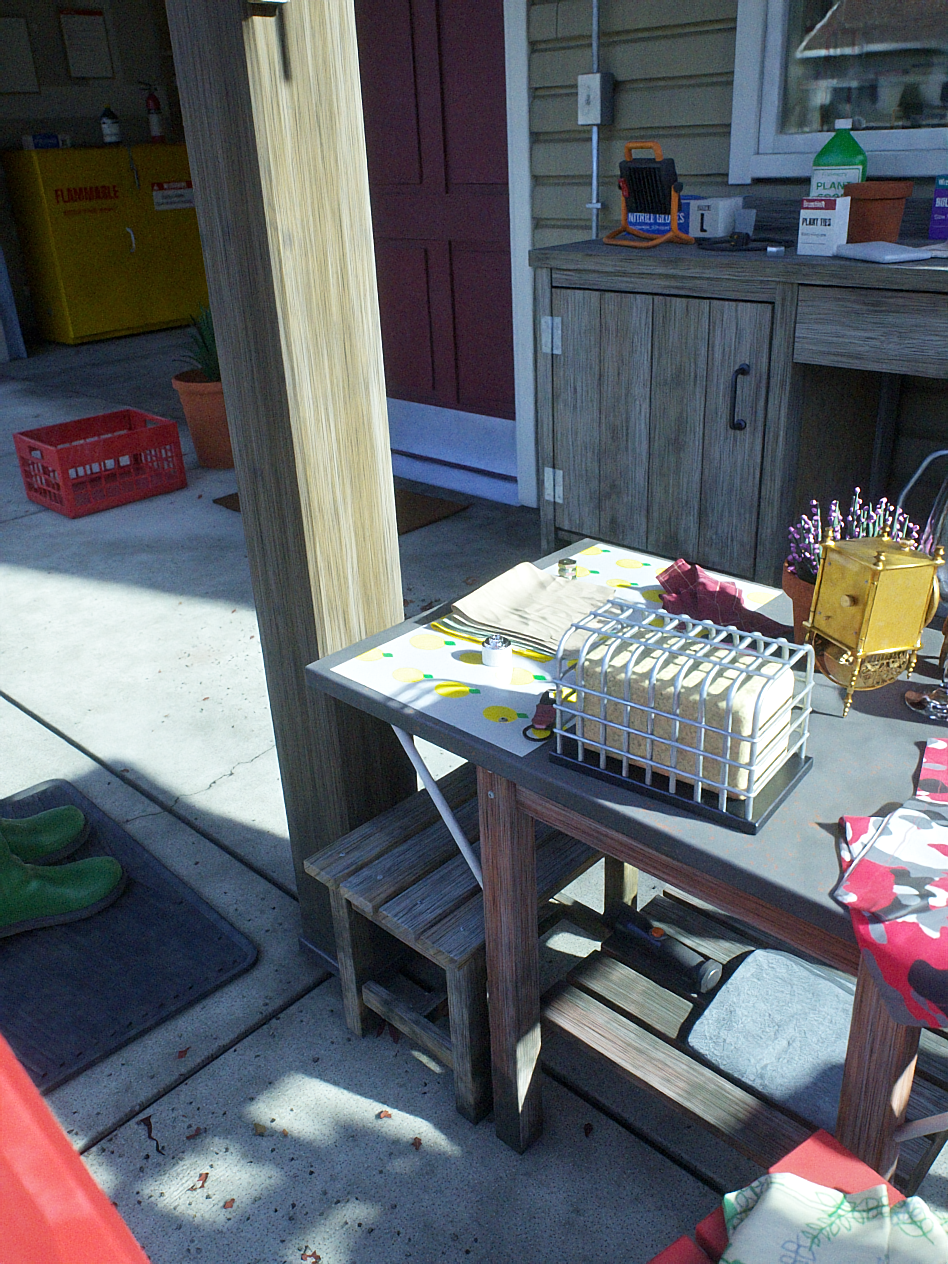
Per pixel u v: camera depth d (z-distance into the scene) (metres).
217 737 2.159
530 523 3.249
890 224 2.090
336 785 1.349
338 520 1.223
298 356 1.121
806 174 2.410
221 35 1.009
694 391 2.156
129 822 1.901
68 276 6.359
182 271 6.890
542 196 2.962
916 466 2.489
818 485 2.256
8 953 1.596
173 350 6.285
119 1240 0.368
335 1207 1.198
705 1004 1.218
